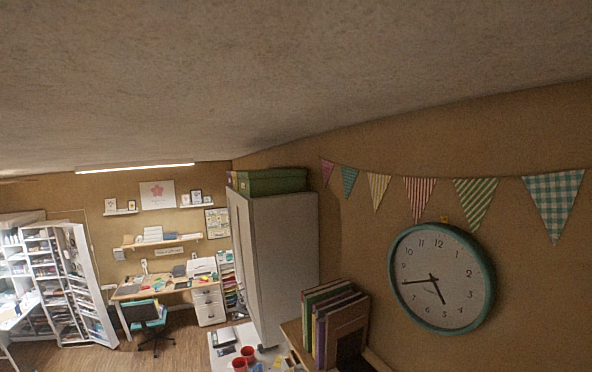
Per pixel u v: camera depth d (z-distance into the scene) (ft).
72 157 2.925
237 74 0.861
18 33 0.288
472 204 1.179
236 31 0.546
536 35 0.407
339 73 0.897
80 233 5.891
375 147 1.969
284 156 4.087
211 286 8.692
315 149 3.005
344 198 2.499
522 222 0.906
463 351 1.190
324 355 1.926
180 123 1.687
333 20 0.514
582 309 0.587
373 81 0.982
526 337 0.823
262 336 2.909
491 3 0.348
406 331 1.711
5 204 5.706
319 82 1.010
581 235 0.629
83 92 0.736
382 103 1.376
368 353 2.112
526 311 0.849
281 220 2.849
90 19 0.352
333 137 2.580
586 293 0.582
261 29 0.549
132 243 8.249
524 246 0.893
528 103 0.812
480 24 0.437
